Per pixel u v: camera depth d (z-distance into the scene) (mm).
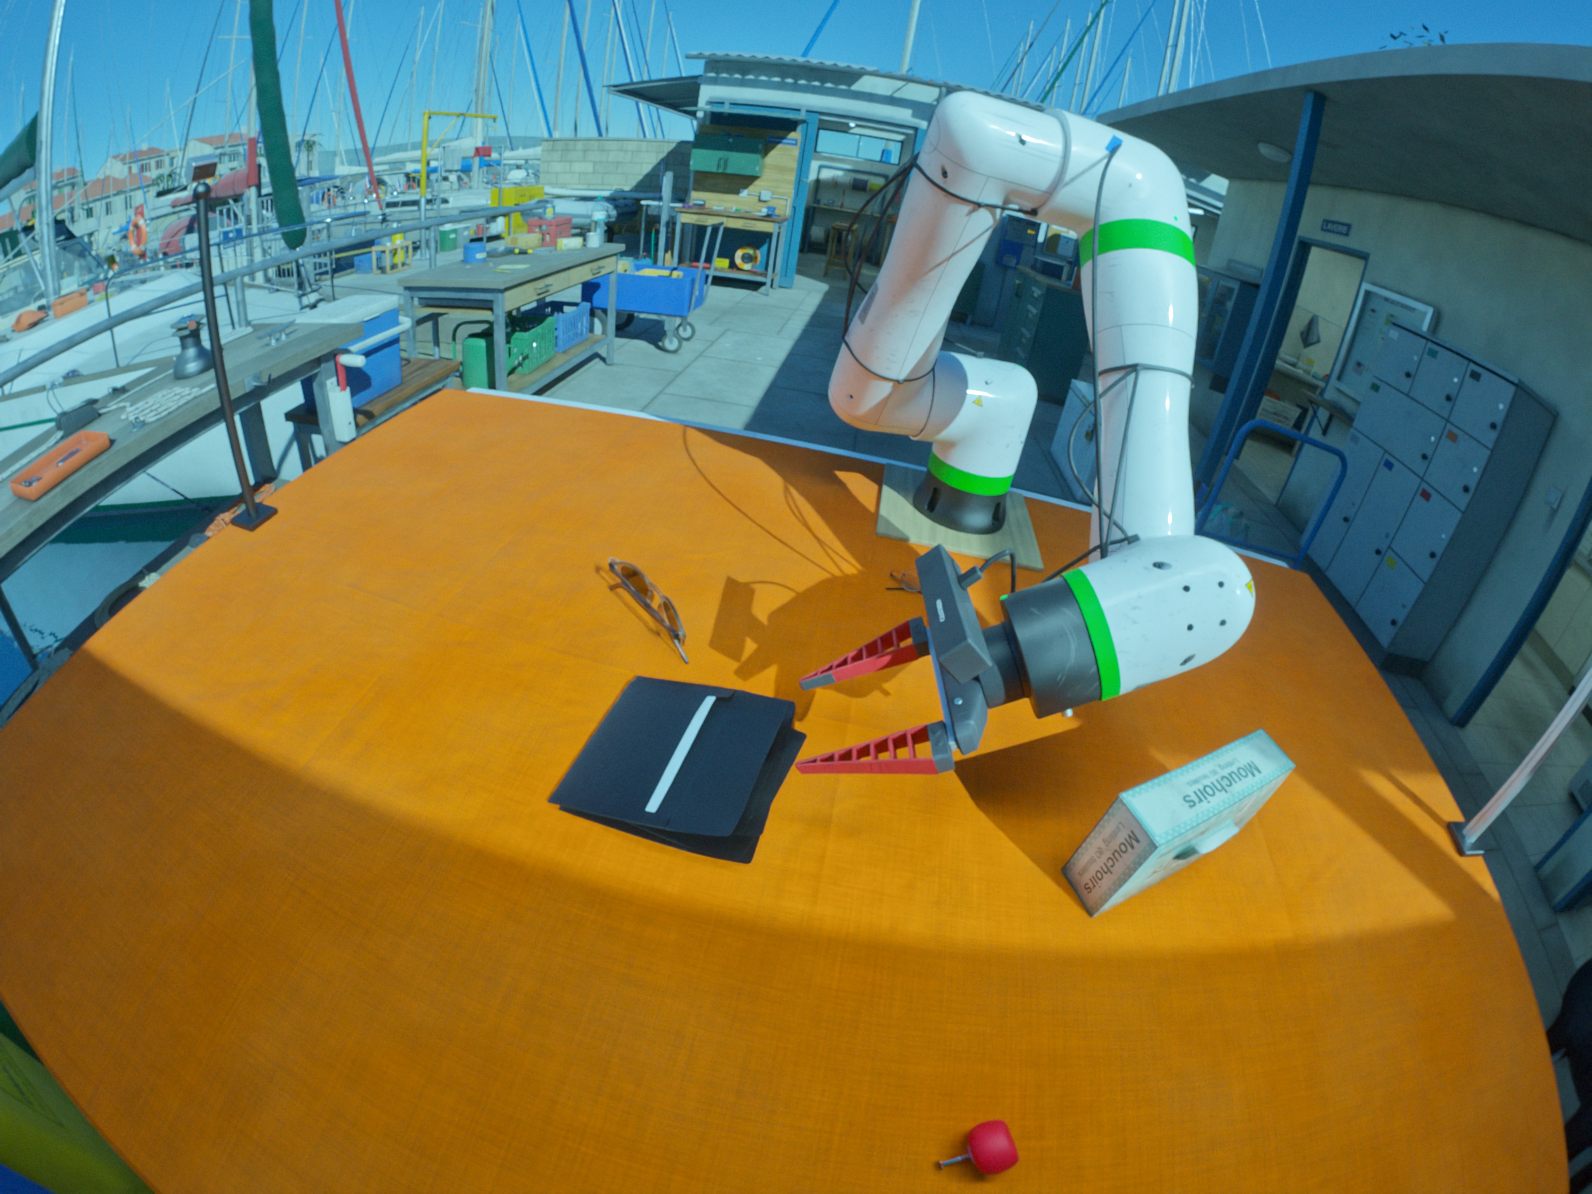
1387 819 557
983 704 452
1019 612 449
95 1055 166
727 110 5690
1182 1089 327
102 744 383
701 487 990
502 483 921
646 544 839
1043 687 432
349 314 1860
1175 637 406
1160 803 436
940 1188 279
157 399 1075
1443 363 1986
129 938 260
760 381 4157
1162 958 429
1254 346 2544
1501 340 1824
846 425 3689
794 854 496
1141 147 498
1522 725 2106
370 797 455
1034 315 4674
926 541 933
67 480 737
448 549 764
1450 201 1969
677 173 10808
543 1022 344
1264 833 545
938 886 485
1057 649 427
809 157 6460
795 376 4354
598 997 369
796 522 941
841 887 475
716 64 5959
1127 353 533
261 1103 220
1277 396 5293
